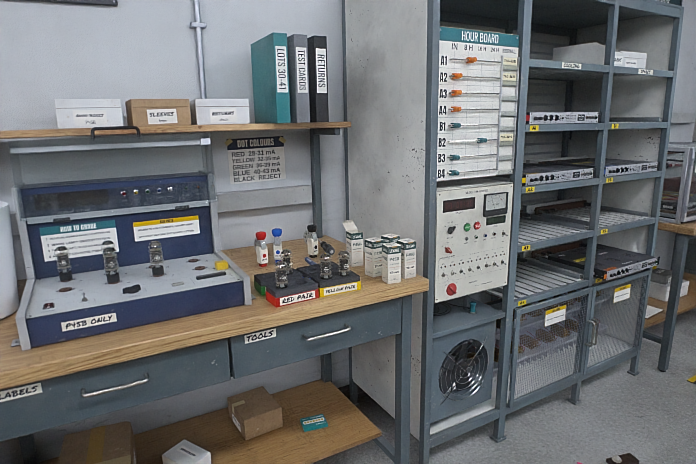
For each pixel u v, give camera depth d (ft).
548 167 6.943
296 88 5.345
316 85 5.456
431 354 5.814
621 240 8.482
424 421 5.993
